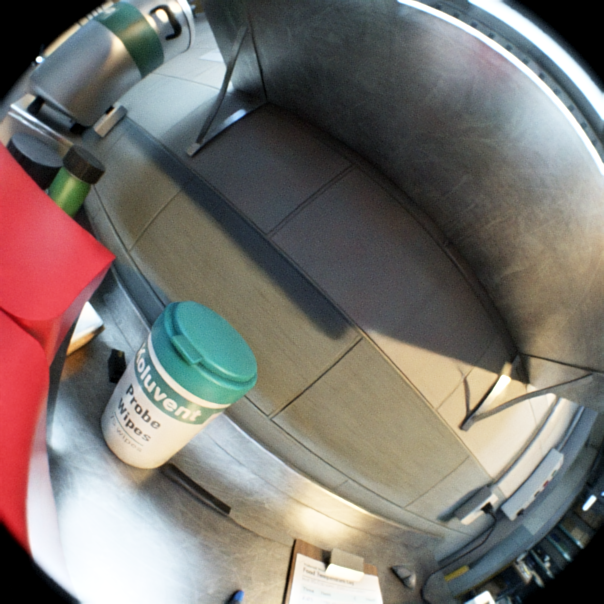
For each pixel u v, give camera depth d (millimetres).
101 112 166
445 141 153
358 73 137
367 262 300
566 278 116
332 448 309
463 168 164
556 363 182
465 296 296
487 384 297
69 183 148
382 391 304
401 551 259
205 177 303
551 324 172
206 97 298
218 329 187
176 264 308
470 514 254
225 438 295
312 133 296
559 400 269
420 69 88
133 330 296
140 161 306
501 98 57
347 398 306
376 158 269
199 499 174
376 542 271
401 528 293
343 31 80
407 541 294
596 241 55
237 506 209
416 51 69
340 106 212
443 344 299
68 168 131
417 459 305
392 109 164
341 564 167
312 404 307
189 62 294
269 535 184
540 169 78
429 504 307
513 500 272
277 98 267
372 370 303
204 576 77
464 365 298
